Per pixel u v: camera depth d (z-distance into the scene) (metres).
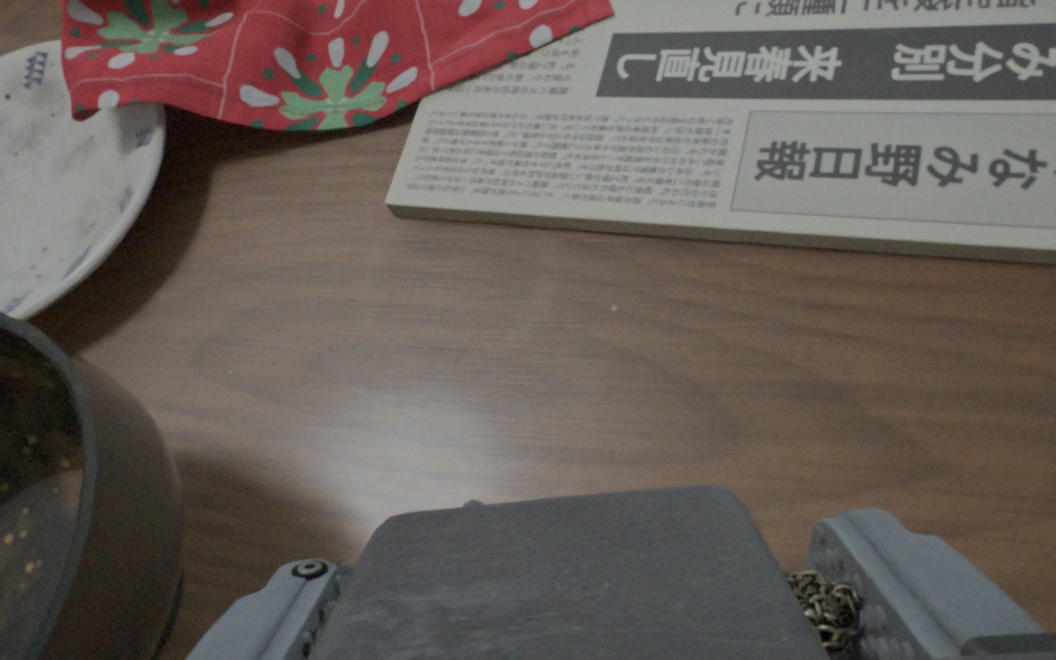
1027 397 0.196
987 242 0.206
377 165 0.280
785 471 0.203
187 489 0.248
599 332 0.232
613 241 0.243
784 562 0.195
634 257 0.239
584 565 0.061
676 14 0.262
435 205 0.257
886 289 0.215
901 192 0.217
